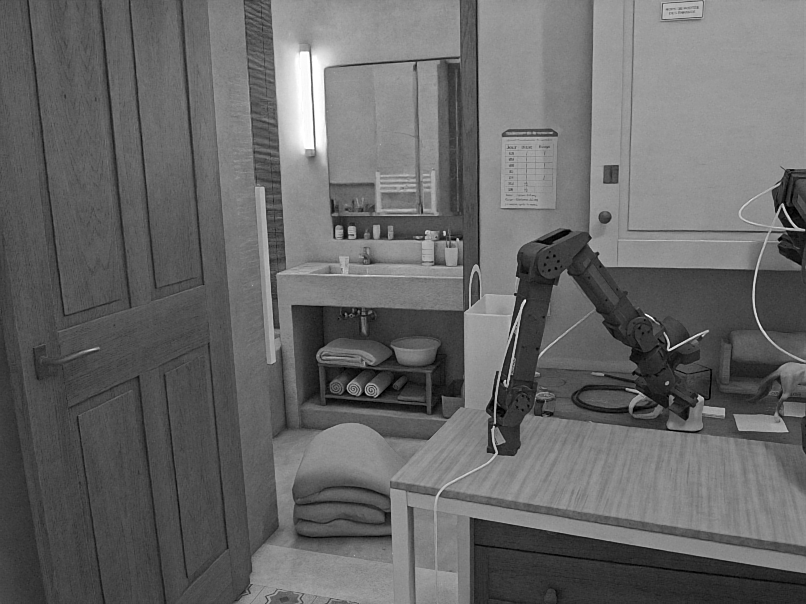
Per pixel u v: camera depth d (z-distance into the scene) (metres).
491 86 1.849
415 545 2.650
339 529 2.695
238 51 2.394
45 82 1.482
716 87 1.503
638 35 1.528
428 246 3.759
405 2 3.602
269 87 4.137
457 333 3.884
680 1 1.486
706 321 1.808
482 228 1.934
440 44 3.594
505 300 1.766
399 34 3.645
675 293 1.817
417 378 4.010
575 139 1.814
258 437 2.627
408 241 3.865
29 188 1.452
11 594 1.730
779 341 1.657
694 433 1.465
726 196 1.541
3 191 1.388
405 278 3.484
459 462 1.287
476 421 1.485
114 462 1.737
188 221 2.009
